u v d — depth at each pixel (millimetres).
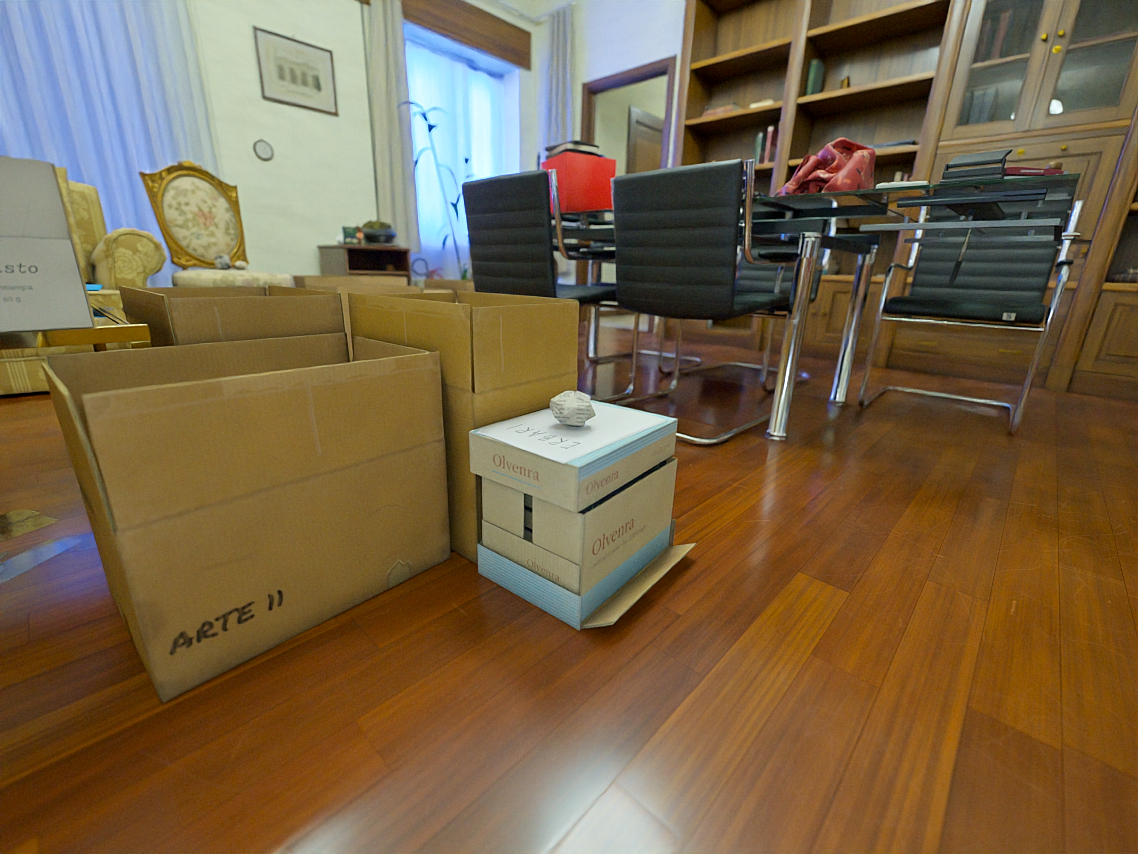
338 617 773
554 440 788
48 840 468
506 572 841
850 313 2022
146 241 2112
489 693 644
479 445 808
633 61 4193
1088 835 498
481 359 816
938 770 560
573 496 704
